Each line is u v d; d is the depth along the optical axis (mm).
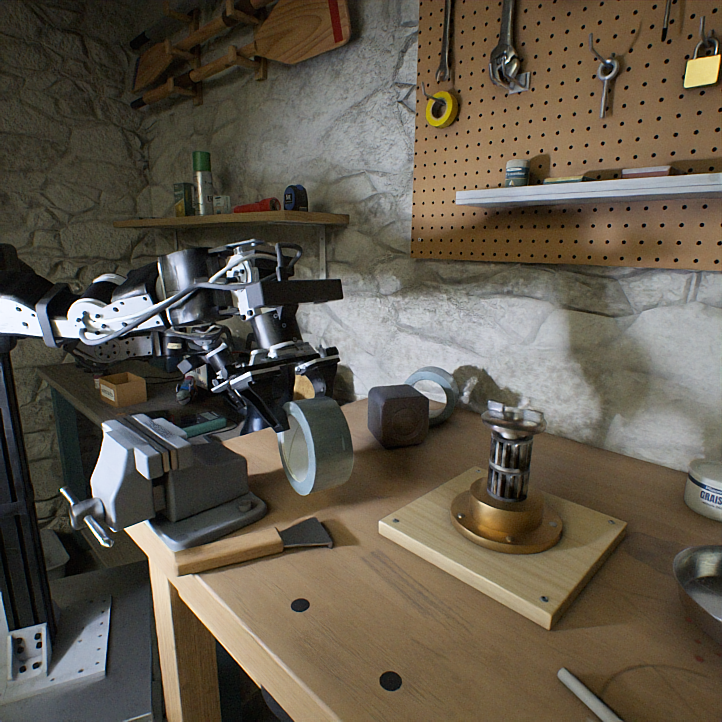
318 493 689
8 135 1639
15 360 1771
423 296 1089
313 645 427
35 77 1662
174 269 593
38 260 1767
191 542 553
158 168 1925
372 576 518
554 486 718
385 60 1058
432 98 904
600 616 465
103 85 1813
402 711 367
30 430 1846
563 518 601
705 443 746
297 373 634
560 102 794
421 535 562
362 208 1178
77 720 789
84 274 1883
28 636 874
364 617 461
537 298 901
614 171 754
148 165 1979
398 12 1015
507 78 824
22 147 1672
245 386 543
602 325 827
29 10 1616
